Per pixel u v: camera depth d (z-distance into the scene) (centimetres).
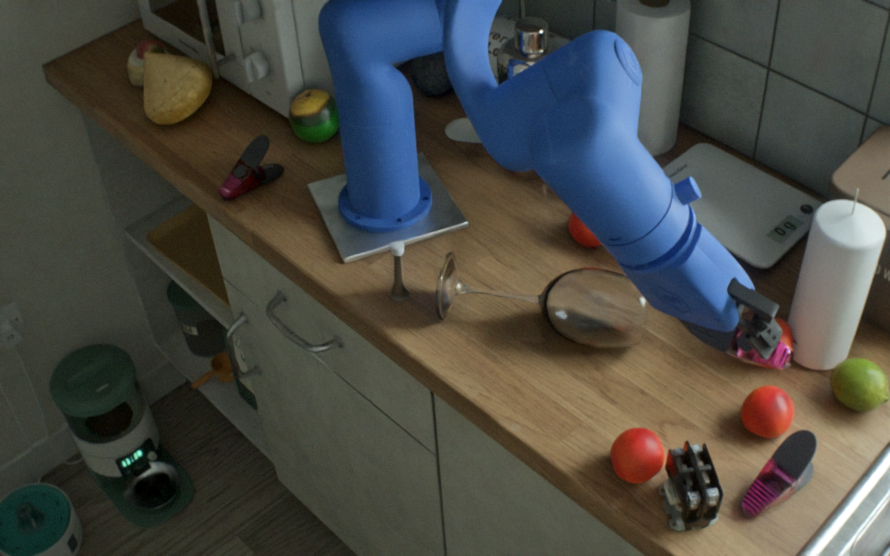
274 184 142.4
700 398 110.5
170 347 223.0
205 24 147.0
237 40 151.0
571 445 106.9
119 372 198.6
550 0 155.7
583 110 73.6
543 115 76.6
